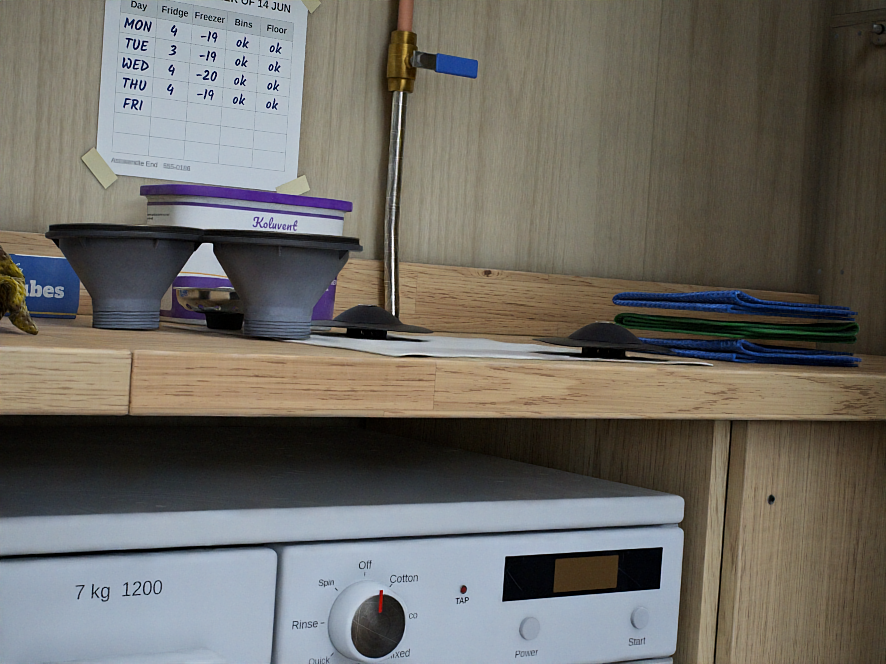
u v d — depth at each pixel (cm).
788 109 190.2
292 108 149.3
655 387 104.7
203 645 92.0
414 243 158.8
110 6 137.8
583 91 170.8
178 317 129.4
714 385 108.0
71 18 135.9
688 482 117.0
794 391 112.9
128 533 89.0
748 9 185.1
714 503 115.5
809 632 120.0
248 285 105.3
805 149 192.4
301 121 150.1
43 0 134.4
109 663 87.0
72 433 129.9
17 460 109.8
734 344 126.0
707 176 182.8
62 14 135.4
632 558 112.0
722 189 184.3
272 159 148.3
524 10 165.3
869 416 118.0
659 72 177.3
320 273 105.4
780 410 112.1
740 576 115.1
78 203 137.3
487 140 163.4
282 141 148.8
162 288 109.0
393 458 127.2
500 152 164.6
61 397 80.0
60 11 135.3
